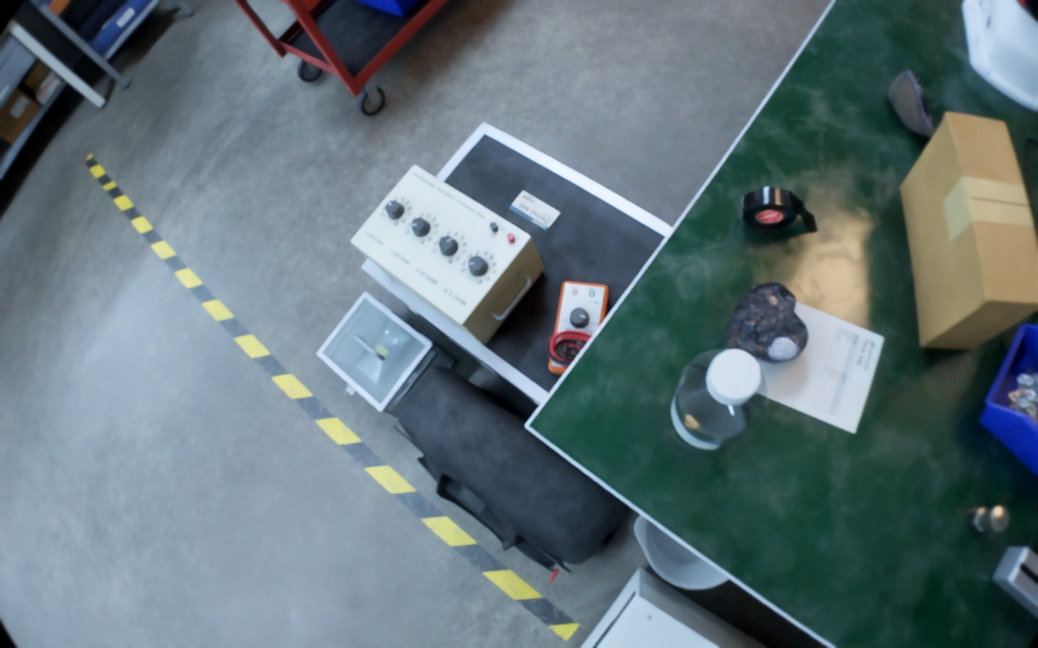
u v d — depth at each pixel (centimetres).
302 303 162.0
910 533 47.5
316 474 146.3
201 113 197.9
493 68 173.4
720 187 61.6
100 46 197.4
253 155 183.9
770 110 63.2
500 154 129.0
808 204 59.1
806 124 61.8
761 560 50.1
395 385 130.5
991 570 43.9
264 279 167.4
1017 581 39.6
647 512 53.6
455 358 148.0
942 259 46.7
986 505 46.1
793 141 61.5
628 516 128.7
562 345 108.5
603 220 119.3
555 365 108.0
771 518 51.1
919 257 52.2
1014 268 38.3
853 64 62.9
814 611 47.5
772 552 50.1
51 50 218.4
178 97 205.1
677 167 151.3
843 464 51.0
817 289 56.3
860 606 46.6
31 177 221.4
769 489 51.9
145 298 176.7
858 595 47.0
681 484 53.7
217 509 149.1
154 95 210.4
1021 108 56.5
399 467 142.6
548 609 125.9
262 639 135.7
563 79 166.9
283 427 152.1
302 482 146.4
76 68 242.0
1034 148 54.7
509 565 130.6
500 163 128.3
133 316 175.8
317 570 138.7
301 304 162.0
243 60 201.9
